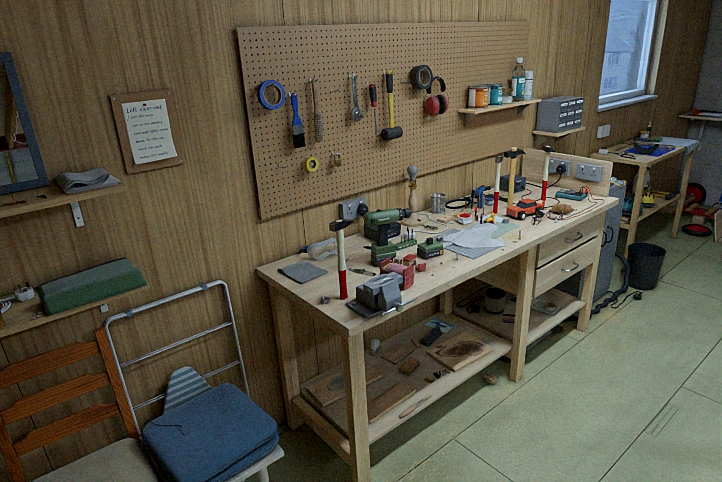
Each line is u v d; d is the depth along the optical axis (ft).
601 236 9.618
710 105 16.251
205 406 6.097
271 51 6.258
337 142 7.323
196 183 6.195
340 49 6.910
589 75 11.634
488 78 9.142
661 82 14.439
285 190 6.972
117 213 5.679
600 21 11.304
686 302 11.261
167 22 5.456
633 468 7.061
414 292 6.213
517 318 8.496
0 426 5.164
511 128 10.037
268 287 7.347
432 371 8.253
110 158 5.469
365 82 7.349
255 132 6.429
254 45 6.092
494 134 9.725
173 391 6.529
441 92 8.444
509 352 8.916
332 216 7.763
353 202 7.821
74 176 4.855
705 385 8.618
